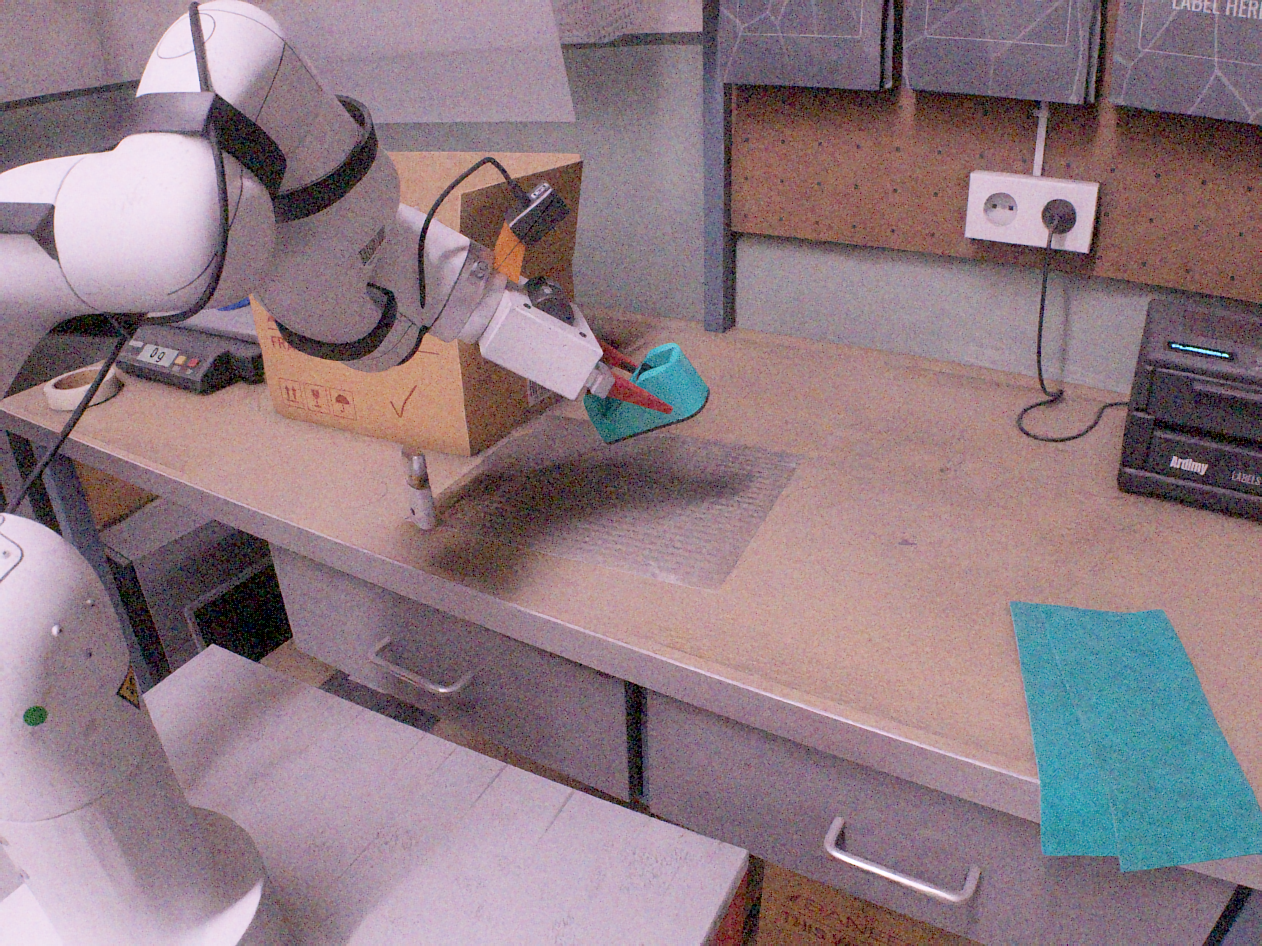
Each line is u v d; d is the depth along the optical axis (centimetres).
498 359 62.9
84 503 122.8
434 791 54.4
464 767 56.2
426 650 79.3
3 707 27.6
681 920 45.5
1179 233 88.6
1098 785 47.8
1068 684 55.5
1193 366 70.5
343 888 47.7
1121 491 79.2
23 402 112.1
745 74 101.7
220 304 39.9
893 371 108.2
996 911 56.7
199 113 36.3
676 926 45.1
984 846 55.0
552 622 65.7
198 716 60.7
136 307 39.7
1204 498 74.1
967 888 54.5
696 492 82.2
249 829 51.5
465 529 77.7
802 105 105.5
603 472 86.5
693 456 88.9
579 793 54.0
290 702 62.1
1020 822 52.6
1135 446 75.8
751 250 120.0
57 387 110.7
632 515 78.8
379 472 88.3
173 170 36.2
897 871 56.4
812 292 117.9
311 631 89.5
